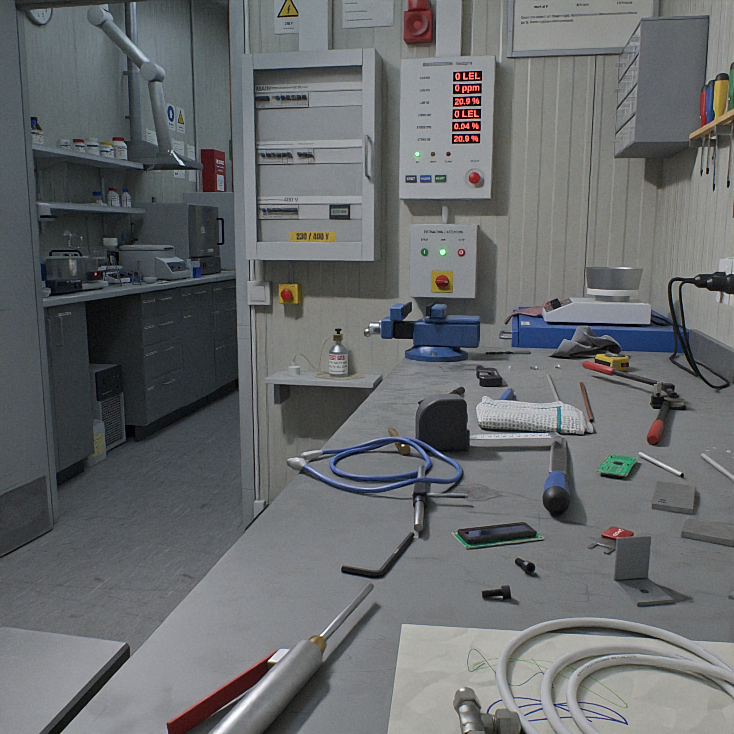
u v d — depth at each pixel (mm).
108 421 4030
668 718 430
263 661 466
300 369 2647
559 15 2274
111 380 4033
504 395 1240
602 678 470
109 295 3695
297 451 2704
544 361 1676
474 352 1801
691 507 756
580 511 761
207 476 3640
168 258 4654
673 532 707
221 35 6789
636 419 1146
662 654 488
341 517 743
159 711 437
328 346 2611
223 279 5149
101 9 3935
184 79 6078
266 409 2699
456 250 2378
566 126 2332
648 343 1845
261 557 649
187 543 2845
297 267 2583
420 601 572
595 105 2305
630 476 872
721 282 1297
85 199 4746
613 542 679
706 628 532
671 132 1831
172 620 541
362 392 2617
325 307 2589
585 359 1706
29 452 2808
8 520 2720
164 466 3793
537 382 1434
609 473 866
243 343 2657
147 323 4156
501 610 558
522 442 1016
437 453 939
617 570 599
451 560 645
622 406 1234
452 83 2305
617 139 2219
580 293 2413
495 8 2312
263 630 529
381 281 2534
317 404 2657
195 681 467
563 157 2350
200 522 3055
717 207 1654
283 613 553
